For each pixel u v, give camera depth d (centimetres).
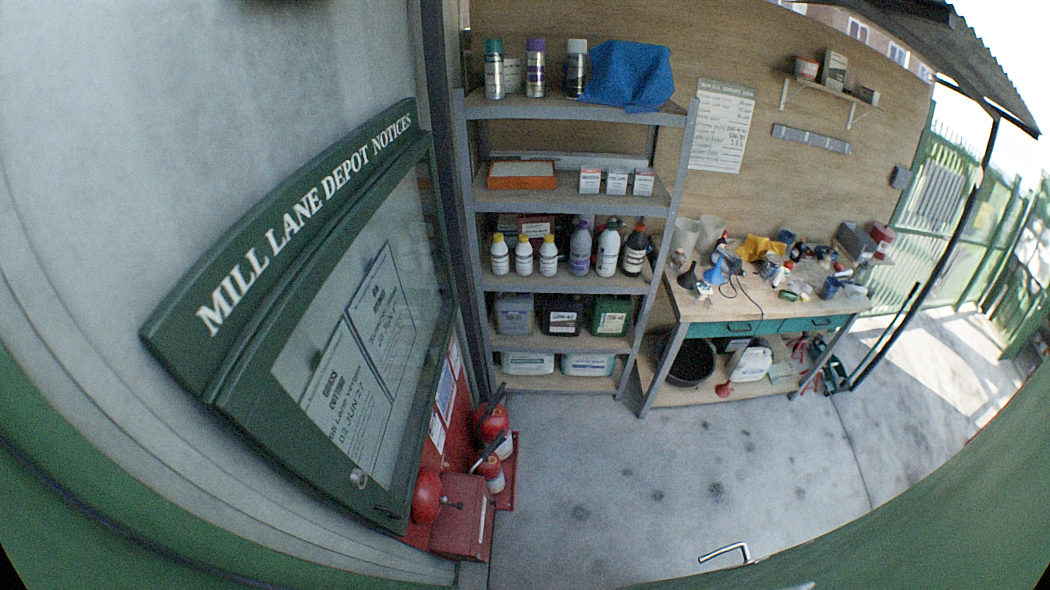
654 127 136.1
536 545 127.1
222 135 25.9
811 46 102.0
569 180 131.8
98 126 10.3
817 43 100.3
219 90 23.9
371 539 52.8
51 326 6.6
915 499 13.4
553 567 117.9
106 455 9.3
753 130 131.4
